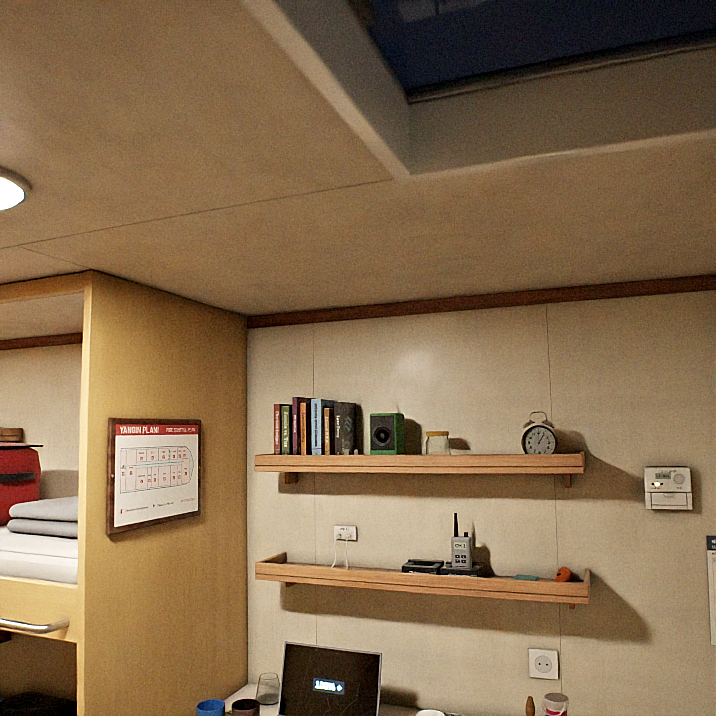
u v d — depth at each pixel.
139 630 1.672
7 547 1.720
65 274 1.643
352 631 2.041
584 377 1.857
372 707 1.760
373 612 2.021
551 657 1.800
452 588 1.743
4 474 2.058
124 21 0.628
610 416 1.819
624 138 0.899
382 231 1.339
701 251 1.515
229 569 2.097
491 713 1.855
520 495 1.891
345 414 2.011
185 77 0.737
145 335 1.773
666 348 1.781
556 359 1.892
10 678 2.568
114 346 1.654
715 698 1.643
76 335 2.599
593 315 1.865
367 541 2.053
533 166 1.011
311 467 1.934
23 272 1.611
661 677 1.698
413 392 2.046
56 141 0.889
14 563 1.672
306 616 2.105
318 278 1.746
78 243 1.377
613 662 1.748
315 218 1.250
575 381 1.865
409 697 1.950
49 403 2.626
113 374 1.645
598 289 1.861
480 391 1.967
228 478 2.126
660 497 1.717
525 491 1.887
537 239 1.410
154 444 1.763
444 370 2.016
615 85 0.911
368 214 1.232
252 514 2.218
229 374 2.170
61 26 0.631
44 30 0.636
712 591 1.672
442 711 1.847
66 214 1.191
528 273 1.723
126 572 1.642
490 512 1.918
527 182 1.078
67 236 1.328
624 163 0.999
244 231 1.323
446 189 1.107
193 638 1.889
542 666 1.806
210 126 0.860
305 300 2.038
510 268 1.666
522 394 1.919
